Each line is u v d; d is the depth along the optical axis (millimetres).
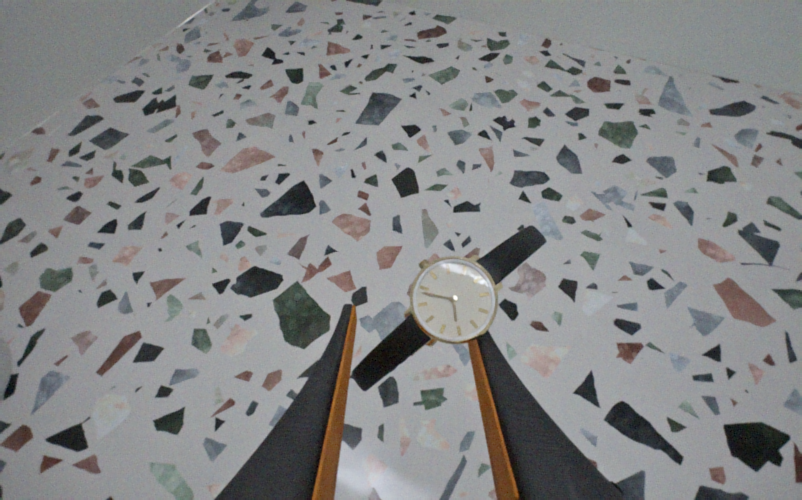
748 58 518
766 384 334
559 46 596
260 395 344
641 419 323
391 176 471
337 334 141
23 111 522
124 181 482
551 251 410
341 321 148
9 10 477
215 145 510
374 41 620
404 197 454
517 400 110
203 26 661
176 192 470
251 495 87
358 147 499
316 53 609
